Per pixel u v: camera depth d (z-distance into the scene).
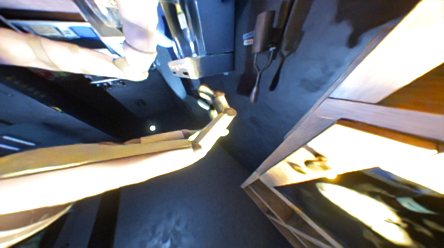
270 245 1.058
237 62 0.595
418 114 0.082
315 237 0.393
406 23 0.068
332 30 0.278
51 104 1.563
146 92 3.696
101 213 1.315
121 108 3.584
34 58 0.212
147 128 3.403
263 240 1.091
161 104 4.305
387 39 0.076
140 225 1.303
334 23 0.270
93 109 3.074
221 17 0.424
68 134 1.871
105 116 3.388
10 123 1.399
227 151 2.132
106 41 1.140
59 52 0.224
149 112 4.240
